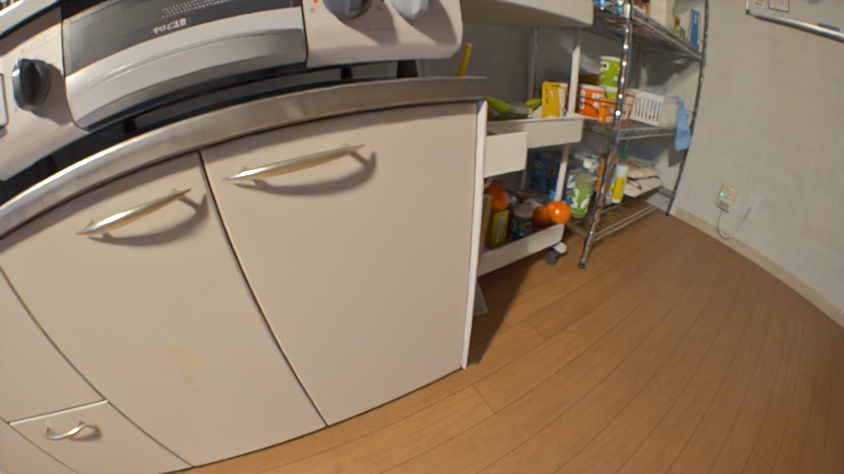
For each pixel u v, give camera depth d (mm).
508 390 638
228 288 290
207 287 277
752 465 321
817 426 286
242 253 282
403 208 352
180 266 252
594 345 718
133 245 216
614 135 730
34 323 163
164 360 283
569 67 1022
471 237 436
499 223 839
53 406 199
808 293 657
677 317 755
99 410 249
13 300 139
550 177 1093
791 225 721
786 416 366
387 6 241
